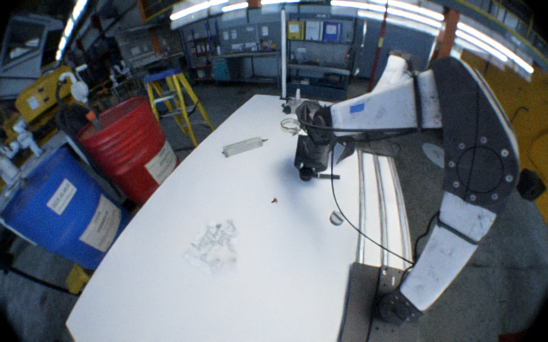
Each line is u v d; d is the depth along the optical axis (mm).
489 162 59
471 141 70
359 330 222
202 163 649
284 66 927
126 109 816
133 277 321
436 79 83
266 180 567
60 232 401
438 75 80
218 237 388
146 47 5302
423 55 3119
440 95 85
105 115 833
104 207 698
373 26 3268
